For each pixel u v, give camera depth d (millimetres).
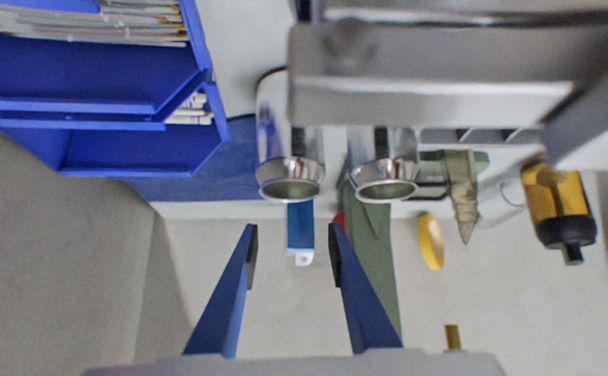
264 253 788
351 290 121
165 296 745
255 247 159
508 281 800
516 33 61
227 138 409
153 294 745
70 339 498
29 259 417
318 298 761
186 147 410
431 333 751
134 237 700
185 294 749
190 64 308
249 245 152
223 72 363
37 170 429
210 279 762
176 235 791
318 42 57
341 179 580
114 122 302
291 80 55
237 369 70
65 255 483
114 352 625
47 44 306
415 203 723
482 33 60
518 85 57
